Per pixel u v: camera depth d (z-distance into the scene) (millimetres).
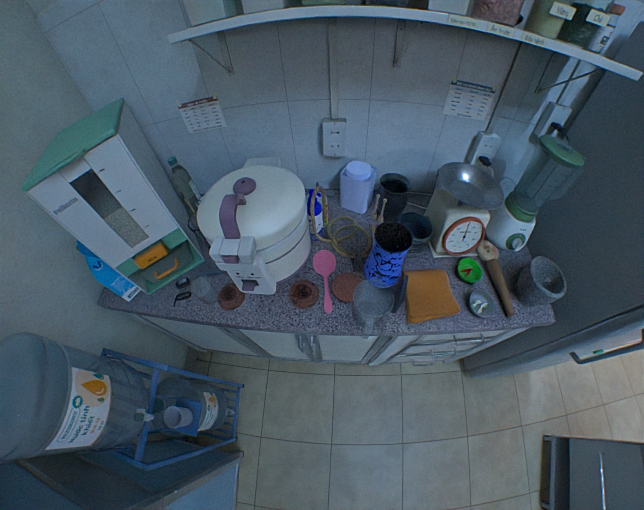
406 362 1197
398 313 621
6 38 270
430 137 685
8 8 250
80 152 309
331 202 868
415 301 619
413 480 918
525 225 607
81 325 604
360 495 900
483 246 694
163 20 398
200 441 1070
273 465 1008
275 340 881
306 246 635
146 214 509
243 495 909
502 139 636
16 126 352
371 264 591
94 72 475
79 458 434
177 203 745
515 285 625
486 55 437
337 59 505
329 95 605
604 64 242
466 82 512
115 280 598
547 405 1010
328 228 784
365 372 1283
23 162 389
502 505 758
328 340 821
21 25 288
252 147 767
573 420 921
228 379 1285
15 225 389
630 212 350
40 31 335
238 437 1093
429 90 555
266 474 979
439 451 988
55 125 460
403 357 1063
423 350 921
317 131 710
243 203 486
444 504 820
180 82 553
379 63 512
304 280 676
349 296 633
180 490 476
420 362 1286
